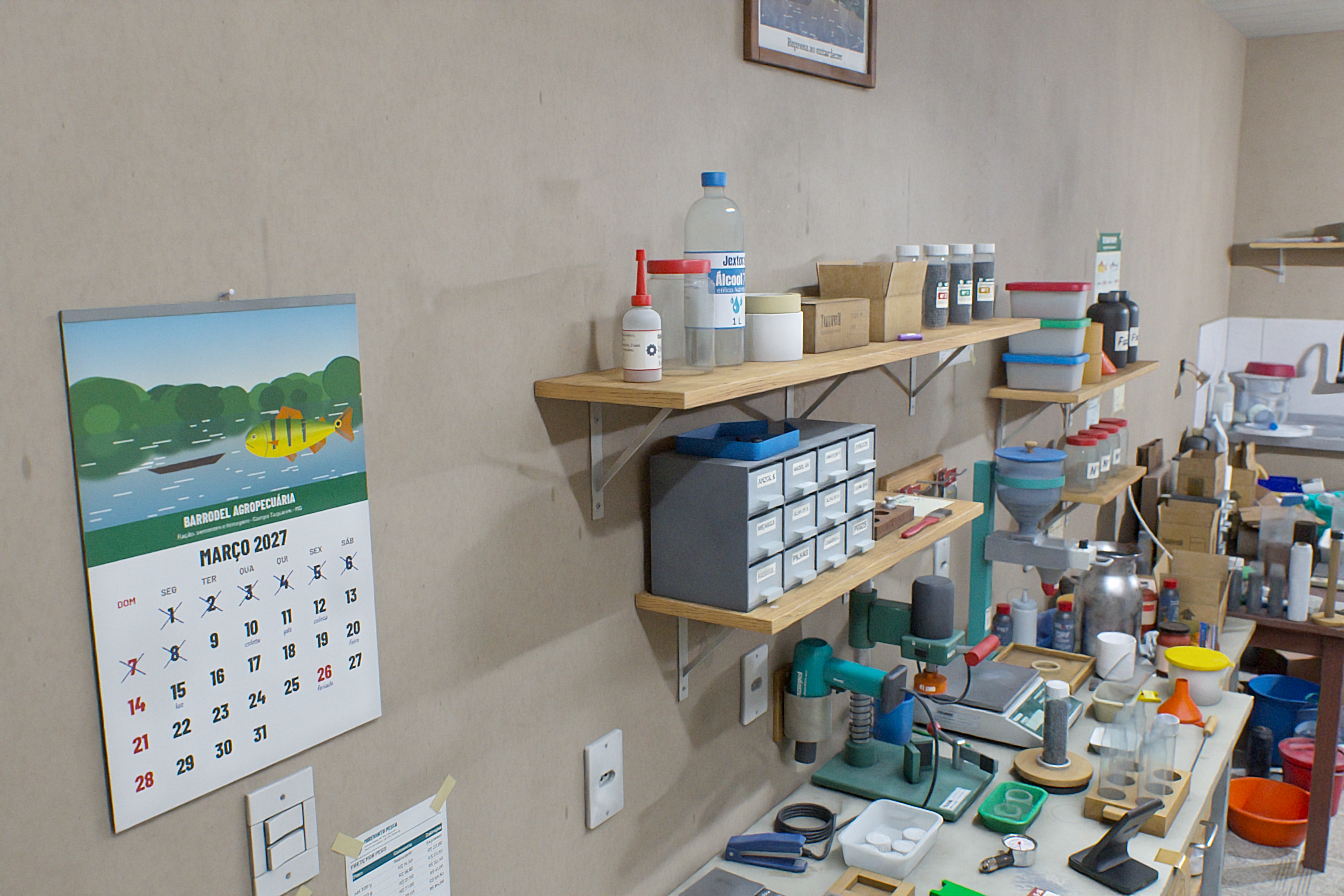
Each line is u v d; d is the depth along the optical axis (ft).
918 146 7.598
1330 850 11.468
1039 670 7.909
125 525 3.230
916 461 8.048
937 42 7.708
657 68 5.140
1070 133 10.380
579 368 4.871
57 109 2.992
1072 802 6.623
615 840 5.402
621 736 5.310
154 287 3.259
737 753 6.298
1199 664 7.897
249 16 3.432
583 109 4.743
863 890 5.726
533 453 4.675
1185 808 6.536
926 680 6.630
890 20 7.078
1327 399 17.563
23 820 3.082
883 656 7.868
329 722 3.890
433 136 4.078
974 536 8.605
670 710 5.698
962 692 7.543
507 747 4.702
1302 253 17.476
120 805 3.285
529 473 4.666
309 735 3.825
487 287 4.371
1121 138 11.869
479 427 4.402
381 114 3.877
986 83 8.529
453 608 4.372
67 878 3.198
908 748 6.735
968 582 9.168
